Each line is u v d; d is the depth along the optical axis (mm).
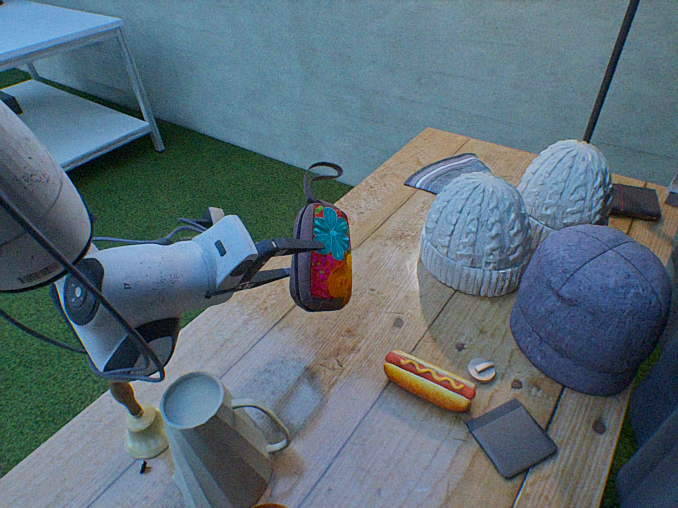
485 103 1878
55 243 341
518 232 803
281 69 2477
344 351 798
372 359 782
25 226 257
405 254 985
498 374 745
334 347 806
